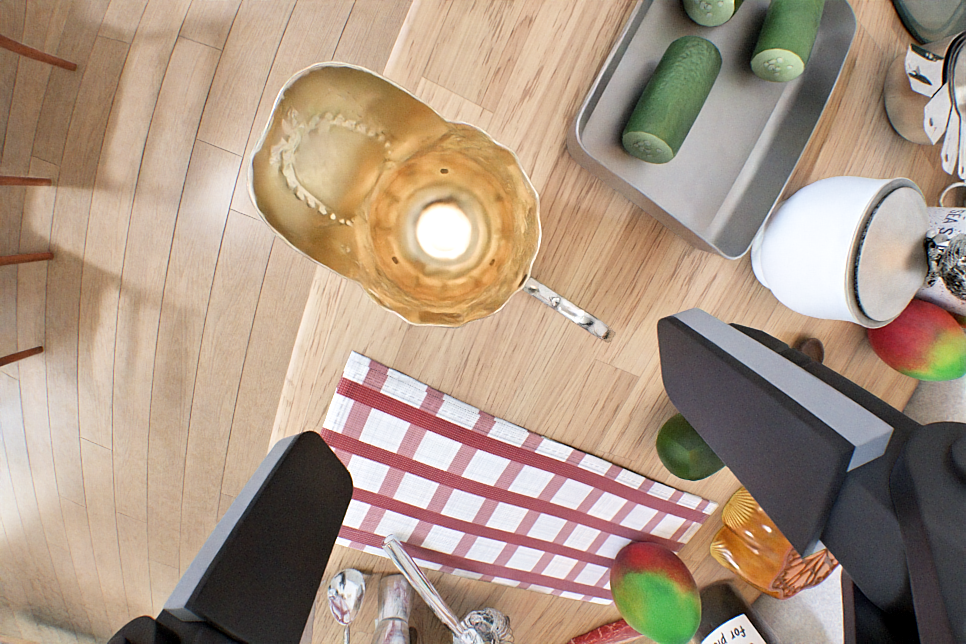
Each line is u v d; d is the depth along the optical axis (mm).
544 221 186
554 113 168
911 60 130
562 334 209
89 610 1251
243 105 783
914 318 200
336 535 63
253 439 1084
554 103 167
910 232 127
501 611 292
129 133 747
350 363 192
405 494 228
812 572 269
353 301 184
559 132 172
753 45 166
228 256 895
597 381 224
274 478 54
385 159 102
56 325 858
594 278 201
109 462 1029
